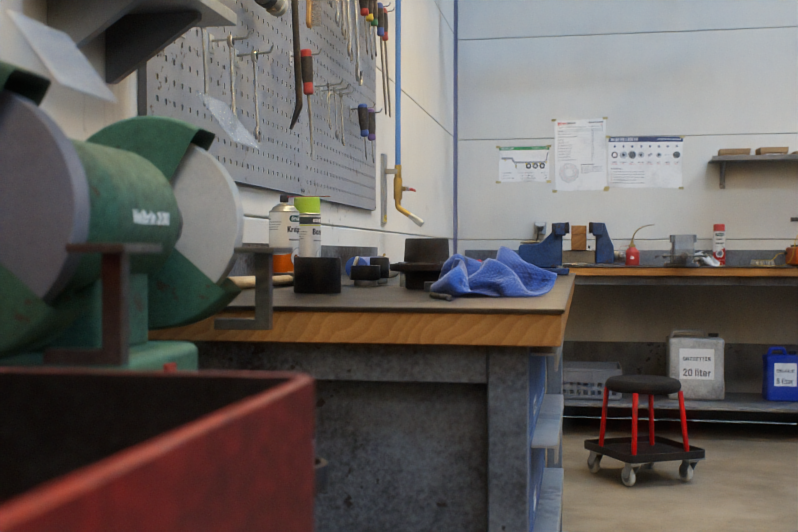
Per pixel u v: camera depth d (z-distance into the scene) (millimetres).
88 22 1459
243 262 2251
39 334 798
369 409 1369
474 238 6277
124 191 951
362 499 1372
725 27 6013
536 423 1531
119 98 1699
